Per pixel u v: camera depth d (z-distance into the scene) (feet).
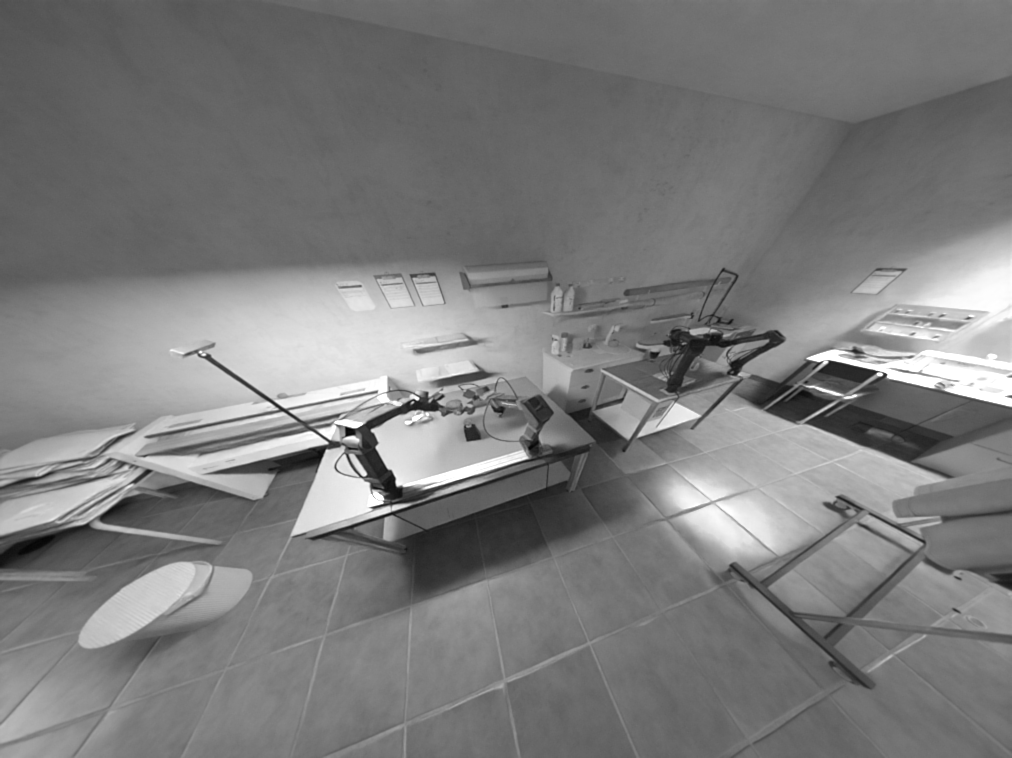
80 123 2.493
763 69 3.750
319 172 3.300
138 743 2.872
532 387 5.203
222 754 2.776
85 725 3.009
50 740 2.924
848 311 6.889
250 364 4.723
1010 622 3.376
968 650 3.170
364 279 4.390
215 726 2.951
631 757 2.627
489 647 3.427
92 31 2.217
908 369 5.725
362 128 3.164
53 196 2.728
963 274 5.280
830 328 7.323
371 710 2.996
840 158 6.048
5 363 3.525
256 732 2.897
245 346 4.472
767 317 8.546
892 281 6.069
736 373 5.229
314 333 4.738
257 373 4.891
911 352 6.241
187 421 4.473
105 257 3.164
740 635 3.401
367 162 3.392
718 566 4.146
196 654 3.521
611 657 3.282
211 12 2.340
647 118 4.188
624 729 2.786
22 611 4.099
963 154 4.824
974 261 5.128
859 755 2.569
